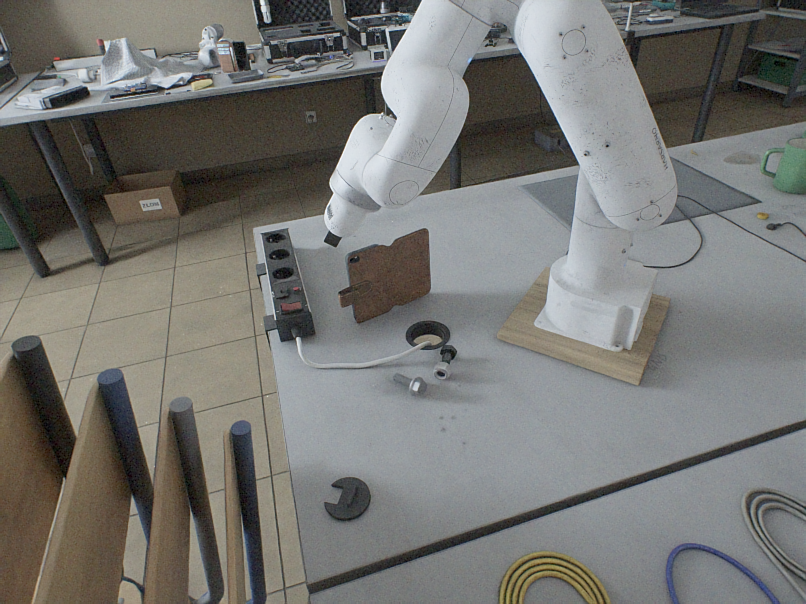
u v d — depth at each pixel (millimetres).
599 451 628
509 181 1257
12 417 439
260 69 2399
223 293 2270
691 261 937
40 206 3089
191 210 2961
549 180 1243
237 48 2302
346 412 704
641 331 773
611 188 548
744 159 1271
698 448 623
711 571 510
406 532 562
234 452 589
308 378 760
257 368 1872
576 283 746
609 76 480
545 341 769
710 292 862
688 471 599
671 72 3828
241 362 1903
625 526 552
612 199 558
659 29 2574
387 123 630
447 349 759
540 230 1060
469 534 563
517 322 808
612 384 713
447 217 1130
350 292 796
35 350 448
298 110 3218
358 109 3320
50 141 2168
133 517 1426
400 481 613
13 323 2191
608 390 705
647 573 512
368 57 2455
